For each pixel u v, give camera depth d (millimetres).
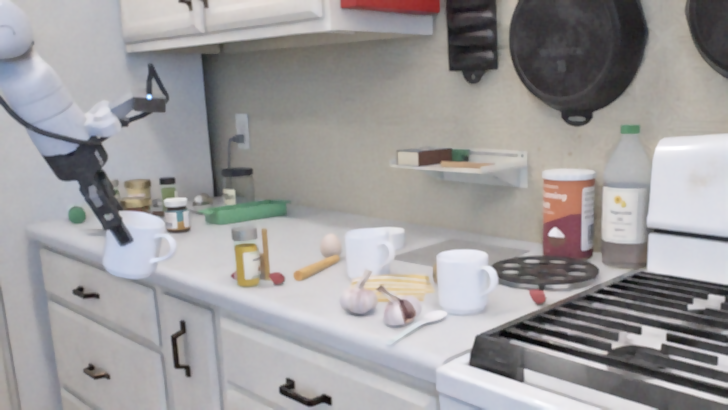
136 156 2162
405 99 1757
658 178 1240
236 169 2041
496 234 1633
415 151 1547
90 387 1844
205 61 2359
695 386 752
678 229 1220
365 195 1924
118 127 967
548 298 1151
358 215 1944
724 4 1145
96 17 2026
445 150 1606
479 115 1607
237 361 1277
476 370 867
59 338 1945
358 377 1043
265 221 1887
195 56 2259
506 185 1580
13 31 851
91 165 981
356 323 1051
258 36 1613
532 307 1107
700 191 1192
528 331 946
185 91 2250
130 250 1057
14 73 908
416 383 984
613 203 1294
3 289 1941
